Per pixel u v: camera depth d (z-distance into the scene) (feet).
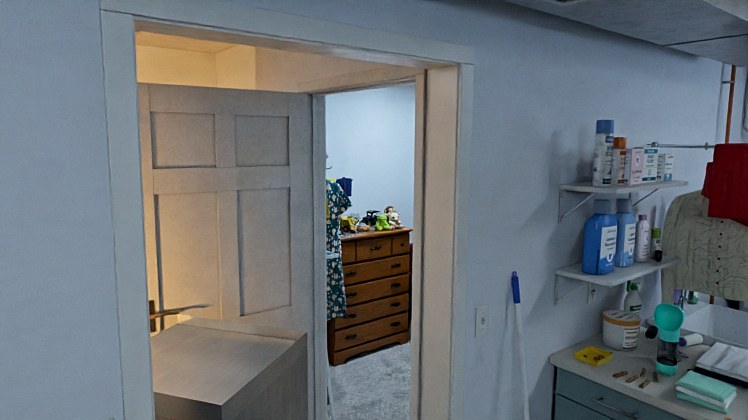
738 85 10.116
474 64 5.228
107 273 3.267
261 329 5.778
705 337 7.785
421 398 6.400
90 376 3.268
